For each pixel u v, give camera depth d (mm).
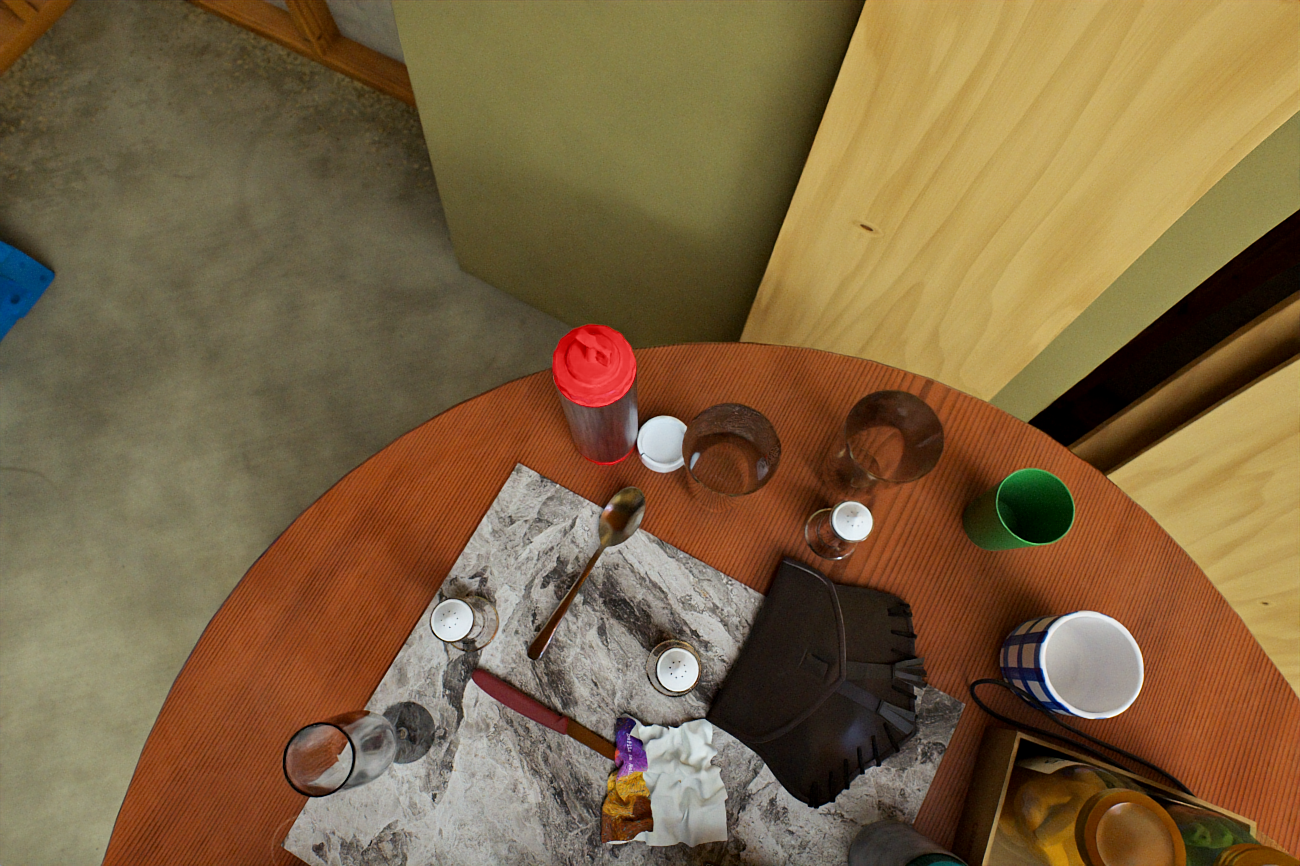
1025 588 802
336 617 797
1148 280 972
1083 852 580
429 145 1522
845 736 746
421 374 1839
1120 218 859
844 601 781
